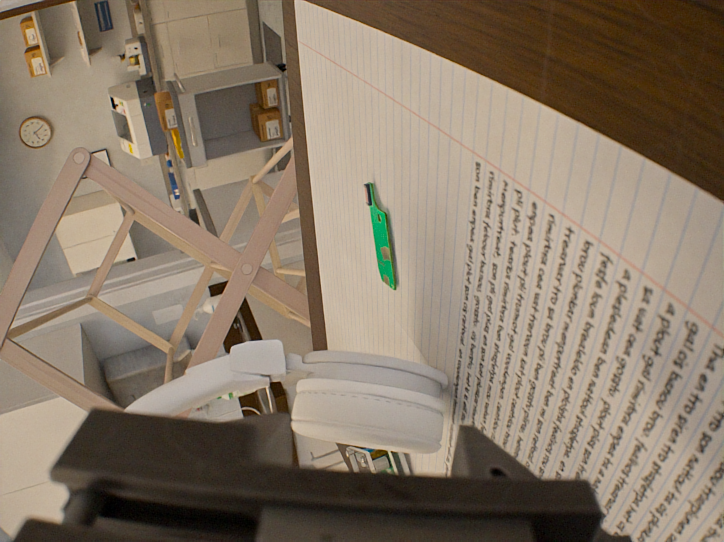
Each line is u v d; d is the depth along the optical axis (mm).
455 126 188
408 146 227
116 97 4194
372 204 275
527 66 144
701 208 105
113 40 4258
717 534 119
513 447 212
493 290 196
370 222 295
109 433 86
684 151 105
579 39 123
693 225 108
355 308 367
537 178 155
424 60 194
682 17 95
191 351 2097
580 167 137
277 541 73
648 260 123
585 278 147
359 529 76
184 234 763
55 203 691
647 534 146
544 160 149
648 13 102
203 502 79
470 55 167
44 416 1651
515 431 208
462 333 228
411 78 207
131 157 4982
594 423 159
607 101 121
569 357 163
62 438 1743
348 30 249
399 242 265
